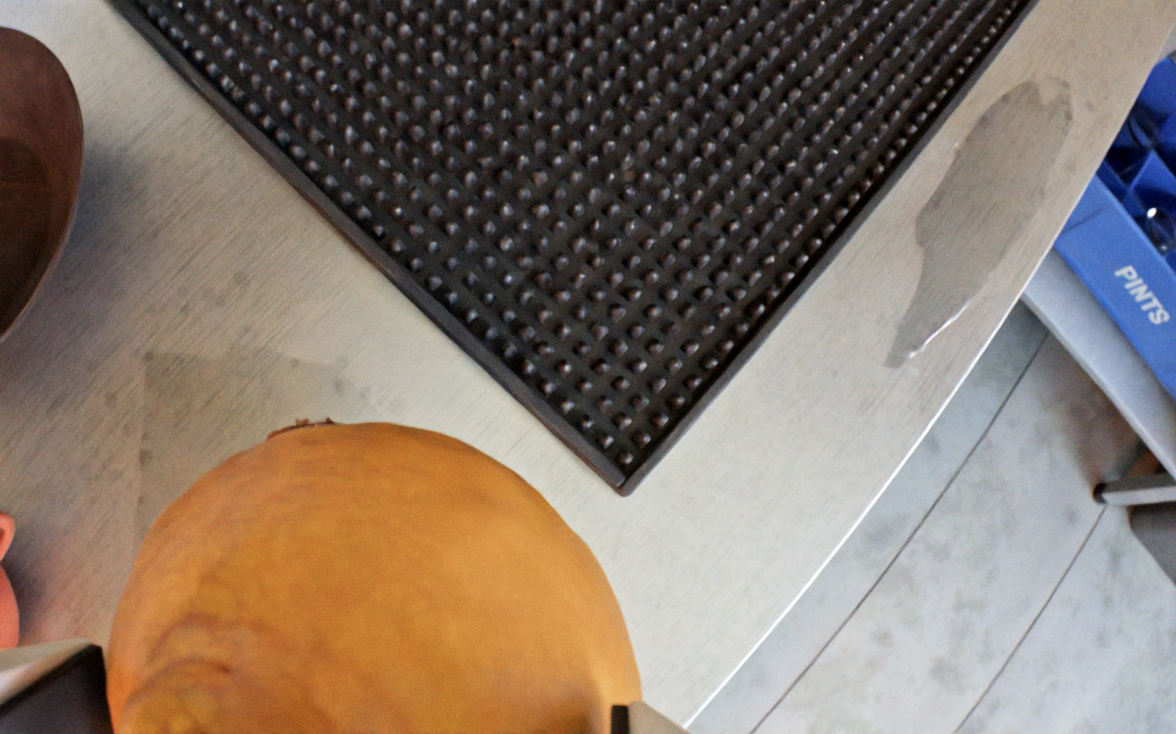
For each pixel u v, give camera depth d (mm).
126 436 354
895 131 424
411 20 402
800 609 1278
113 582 341
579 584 101
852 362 403
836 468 392
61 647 86
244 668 73
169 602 82
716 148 408
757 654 1257
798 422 394
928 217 422
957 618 1306
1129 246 1019
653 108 406
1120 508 1383
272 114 385
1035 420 1390
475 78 400
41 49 333
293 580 82
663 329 385
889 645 1284
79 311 361
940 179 429
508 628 87
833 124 420
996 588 1324
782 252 402
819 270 394
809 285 392
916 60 433
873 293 411
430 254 381
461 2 407
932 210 424
